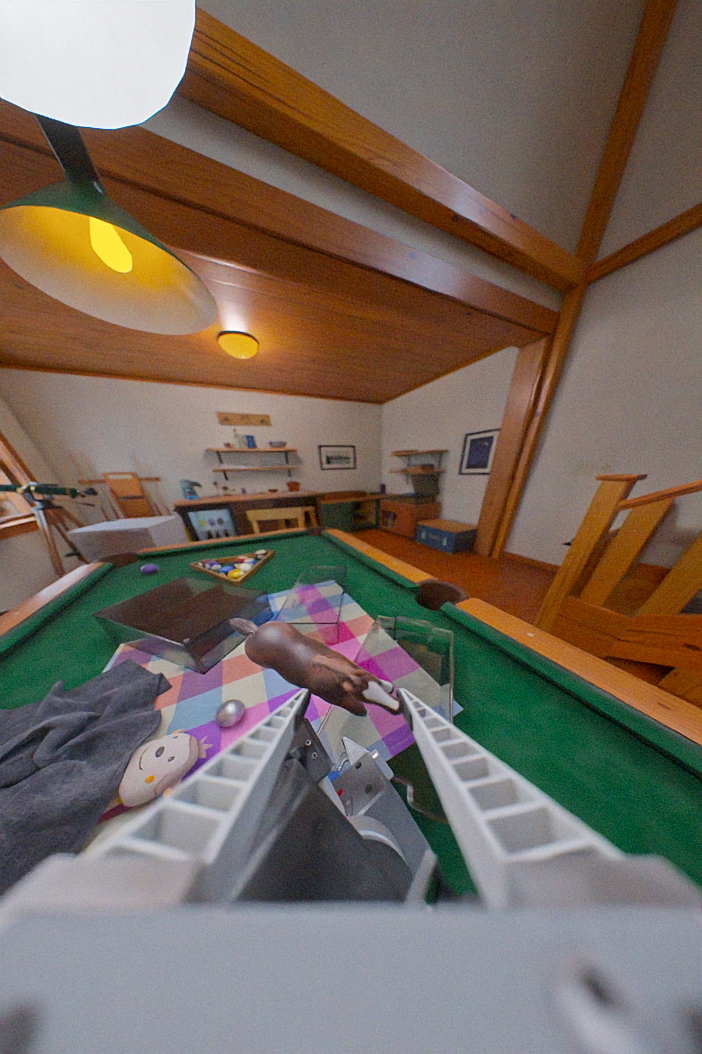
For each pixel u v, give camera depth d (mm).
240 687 439
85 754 331
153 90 239
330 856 83
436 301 1263
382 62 826
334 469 3693
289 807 90
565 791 284
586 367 1619
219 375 2417
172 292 557
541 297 1498
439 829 258
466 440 2532
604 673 399
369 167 871
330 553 1138
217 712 365
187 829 53
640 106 1179
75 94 242
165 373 2324
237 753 80
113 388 2349
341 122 790
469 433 2474
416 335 1820
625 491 975
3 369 2030
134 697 396
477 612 578
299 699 121
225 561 1062
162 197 751
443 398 2650
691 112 1099
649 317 1348
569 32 1007
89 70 233
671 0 1045
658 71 1138
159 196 748
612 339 1487
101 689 441
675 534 1484
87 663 510
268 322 1598
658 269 1282
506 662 473
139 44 219
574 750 324
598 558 1322
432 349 2045
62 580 853
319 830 87
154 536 1620
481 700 398
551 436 1894
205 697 421
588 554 1130
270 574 926
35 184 704
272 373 2416
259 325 1627
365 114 860
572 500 1890
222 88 680
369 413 3573
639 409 1471
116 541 1580
